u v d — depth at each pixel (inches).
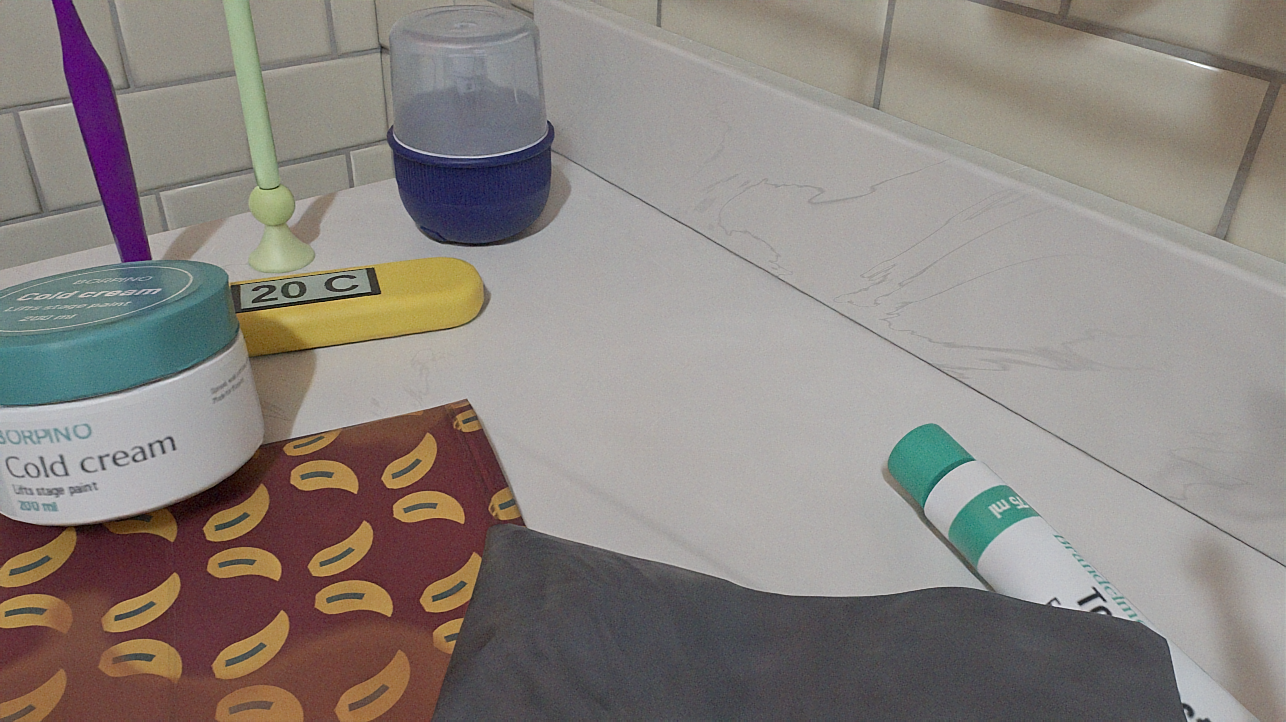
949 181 15.61
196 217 31.54
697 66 19.45
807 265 18.72
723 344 17.52
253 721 10.78
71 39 15.73
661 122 20.88
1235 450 13.31
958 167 15.40
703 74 19.38
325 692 11.11
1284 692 11.60
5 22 26.29
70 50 15.82
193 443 12.63
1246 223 13.12
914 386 16.61
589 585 10.84
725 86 18.99
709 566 13.02
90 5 27.28
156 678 11.22
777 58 18.87
